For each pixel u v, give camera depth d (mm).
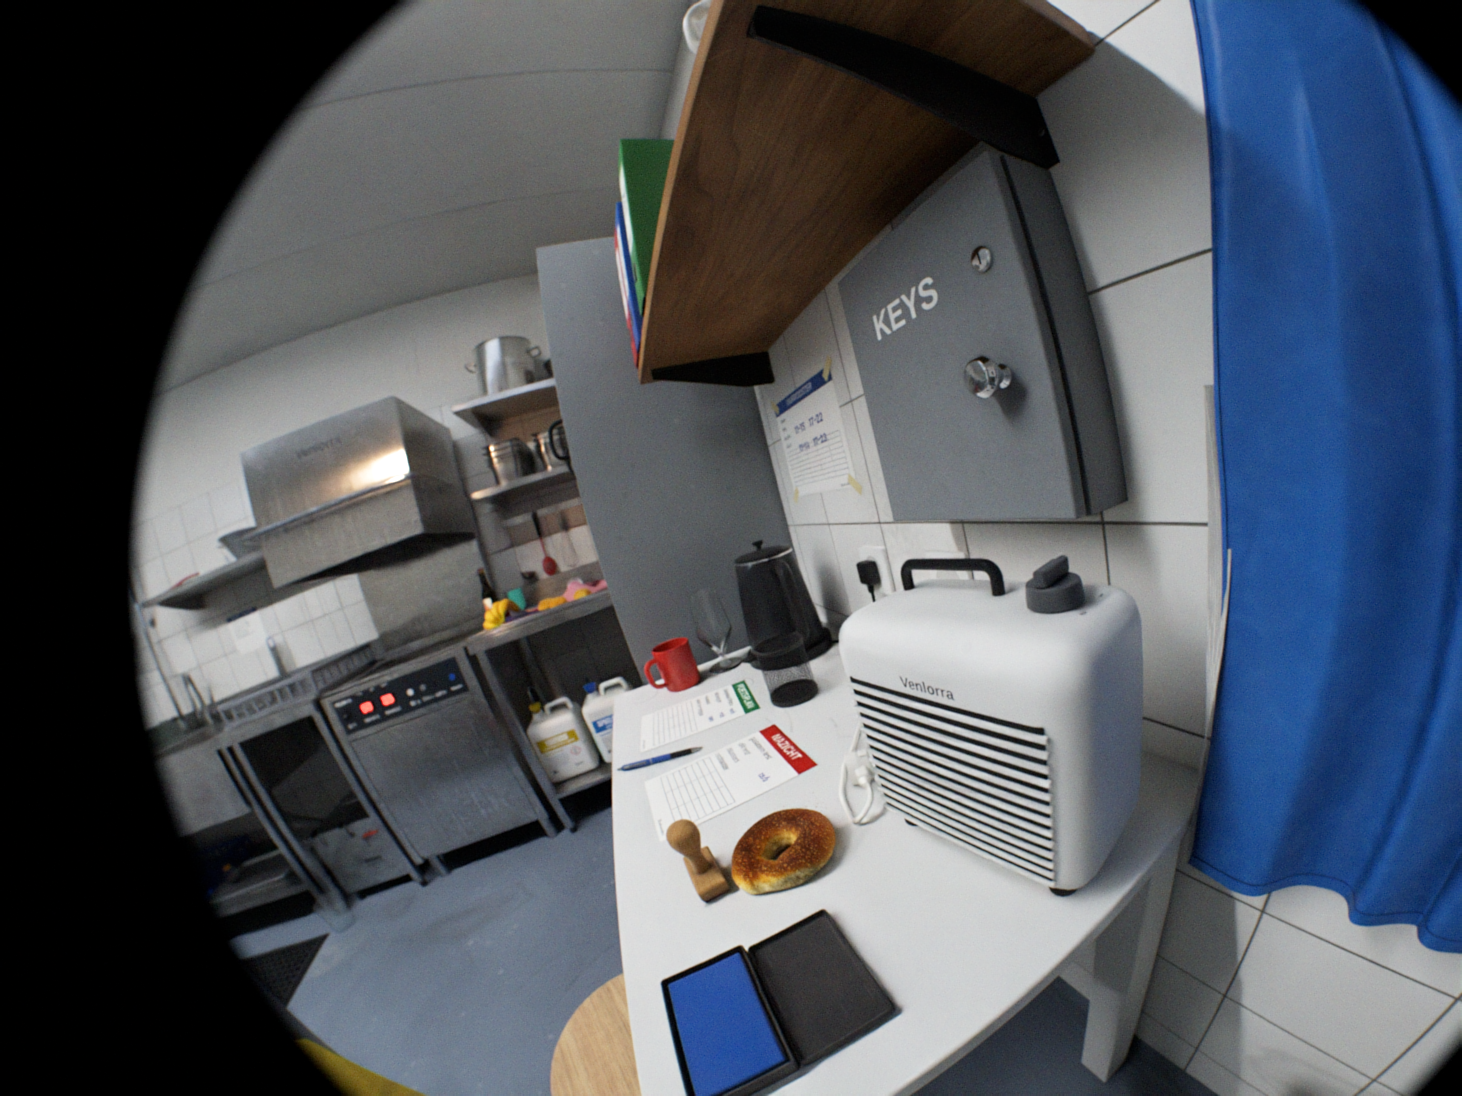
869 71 200
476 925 1000
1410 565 167
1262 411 208
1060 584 264
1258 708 257
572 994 799
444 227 1122
